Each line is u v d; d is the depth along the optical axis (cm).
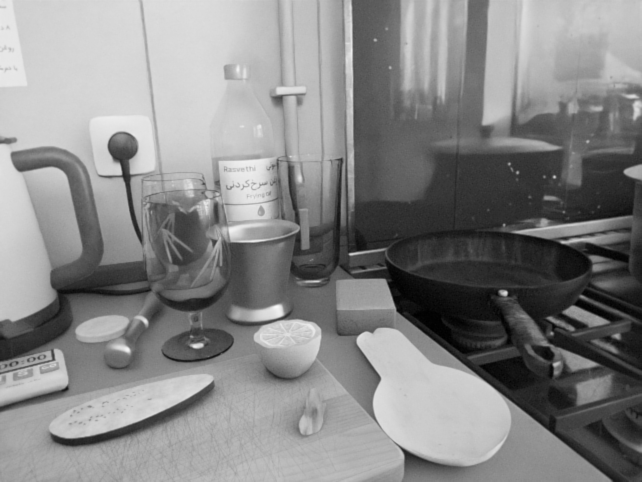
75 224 71.1
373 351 49.6
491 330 65.1
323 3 74.9
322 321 58.4
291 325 44.6
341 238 85.2
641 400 42.8
